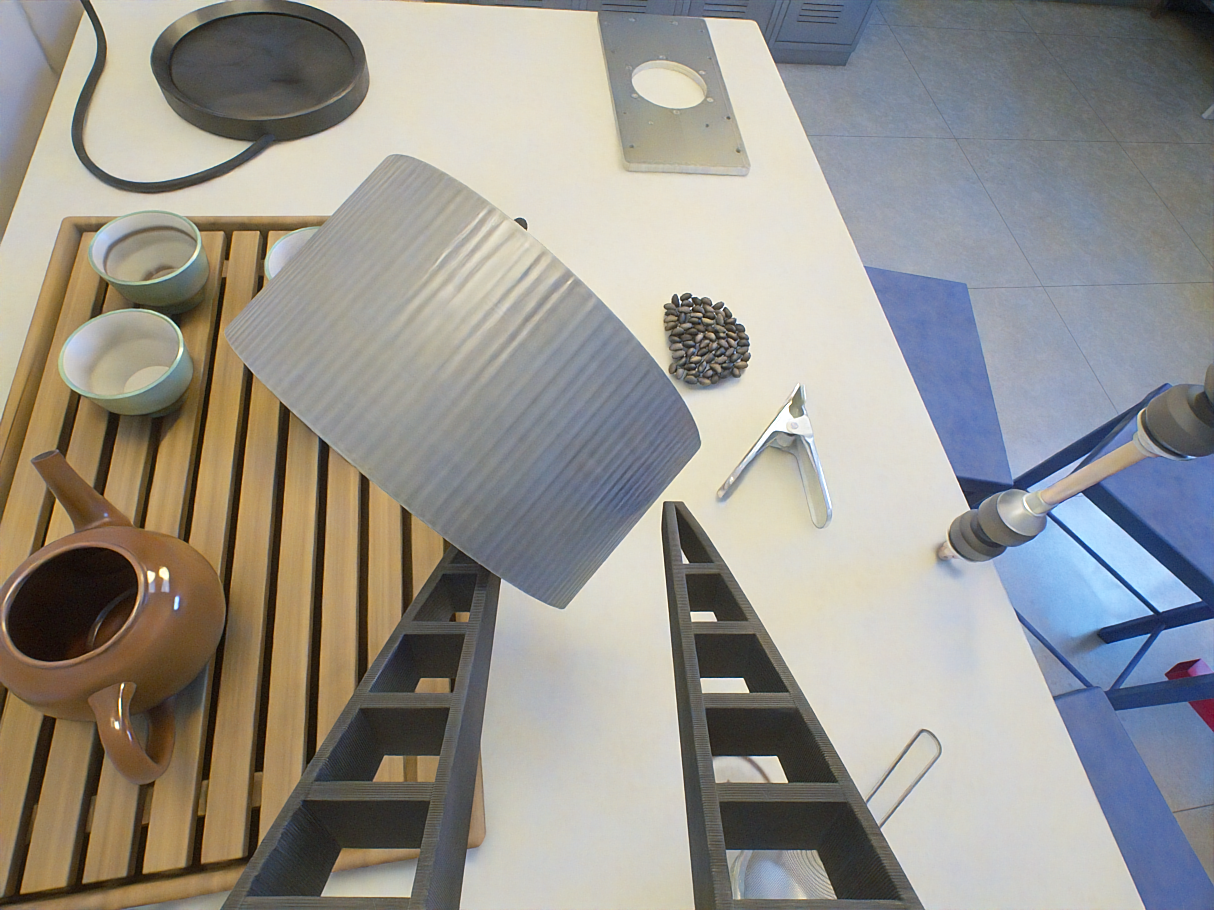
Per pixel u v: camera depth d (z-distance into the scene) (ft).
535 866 1.099
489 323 0.373
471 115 1.976
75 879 0.929
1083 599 4.189
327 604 1.128
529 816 1.132
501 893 1.075
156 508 1.167
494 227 0.378
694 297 1.697
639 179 1.938
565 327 0.381
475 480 0.380
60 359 1.125
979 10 7.668
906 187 5.936
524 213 1.812
